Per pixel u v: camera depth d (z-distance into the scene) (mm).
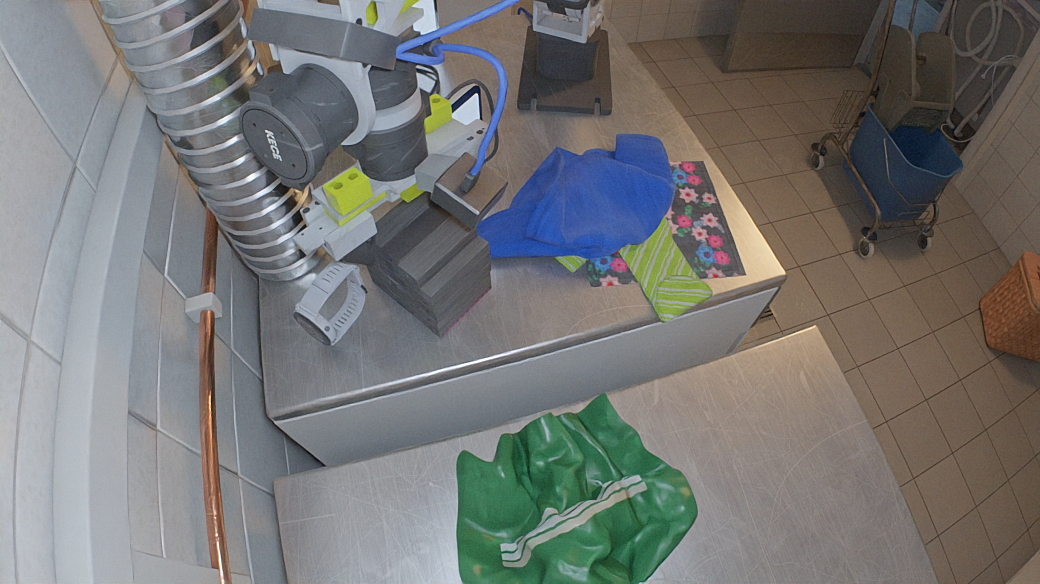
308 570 408
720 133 2118
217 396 503
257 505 518
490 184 406
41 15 264
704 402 493
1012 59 1629
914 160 1754
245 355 614
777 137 2123
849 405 487
